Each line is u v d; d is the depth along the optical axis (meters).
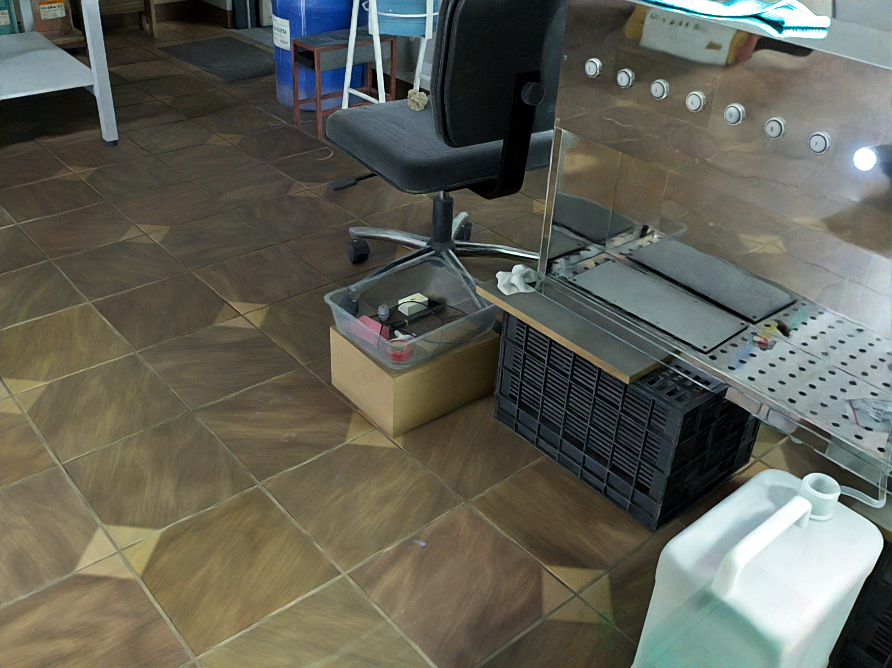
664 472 1.562
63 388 1.923
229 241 2.561
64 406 1.869
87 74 3.115
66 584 1.463
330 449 1.797
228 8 4.619
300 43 3.206
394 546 1.577
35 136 3.214
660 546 1.606
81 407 1.870
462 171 1.962
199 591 1.467
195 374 1.993
